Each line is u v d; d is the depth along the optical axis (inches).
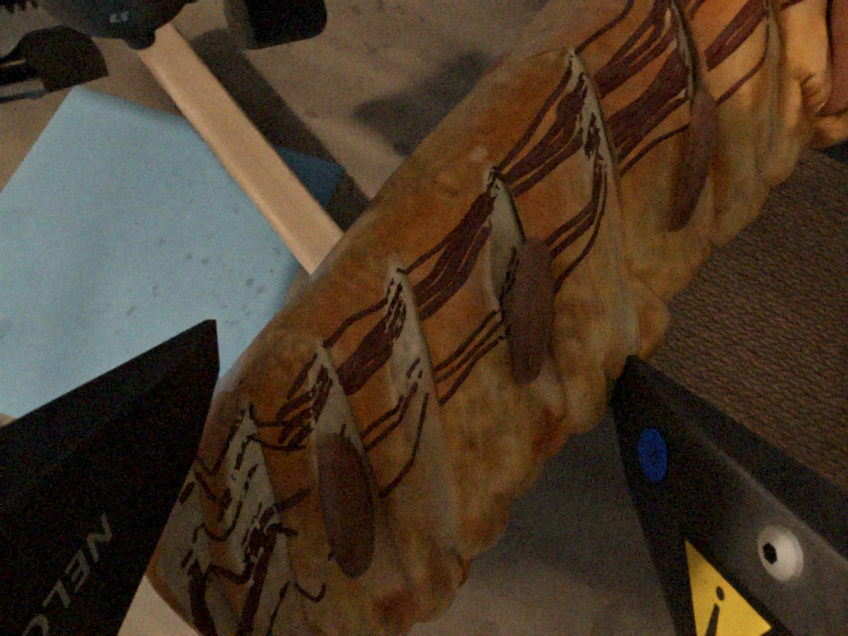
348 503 3.50
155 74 15.82
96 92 17.21
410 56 18.06
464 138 4.46
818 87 4.27
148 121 16.93
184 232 15.76
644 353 4.26
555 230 3.98
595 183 4.00
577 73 4.22
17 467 2.47
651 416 3.78
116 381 3.19
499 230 4.06
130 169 16.37
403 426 3.83
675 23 4.13
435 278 3.99
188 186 16.25
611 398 4.28
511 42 18.38
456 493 4.07
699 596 3.30
